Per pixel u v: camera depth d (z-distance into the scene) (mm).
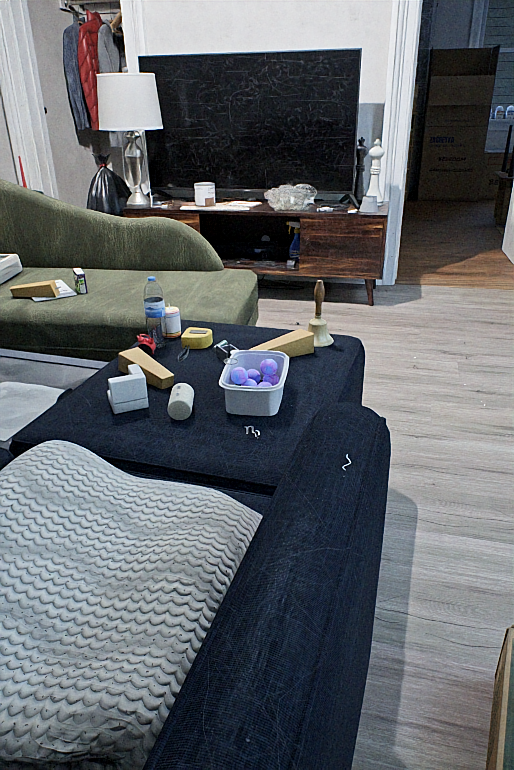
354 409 685
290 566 449
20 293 1976
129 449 1037
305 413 1137
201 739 330
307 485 546
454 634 1195
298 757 331
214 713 344
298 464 590
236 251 3319
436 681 1100
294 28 2964
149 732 507
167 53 3147
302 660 382
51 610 633
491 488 1636
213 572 677
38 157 3579
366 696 1074
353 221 2859
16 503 741
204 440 1054
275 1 2930
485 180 6083
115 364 1364
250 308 2125
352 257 2938
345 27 2913
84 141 4423
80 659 578
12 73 3358
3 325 1882
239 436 1062
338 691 405
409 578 1336
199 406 1164
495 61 5550
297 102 2896
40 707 525
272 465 983
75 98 4043
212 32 3055
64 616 628
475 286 3350
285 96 2898
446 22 5969
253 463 989
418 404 2088
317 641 400
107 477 847
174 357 1384
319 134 2935
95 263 2308
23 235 2299
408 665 1132
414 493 1621
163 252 2247
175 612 621
